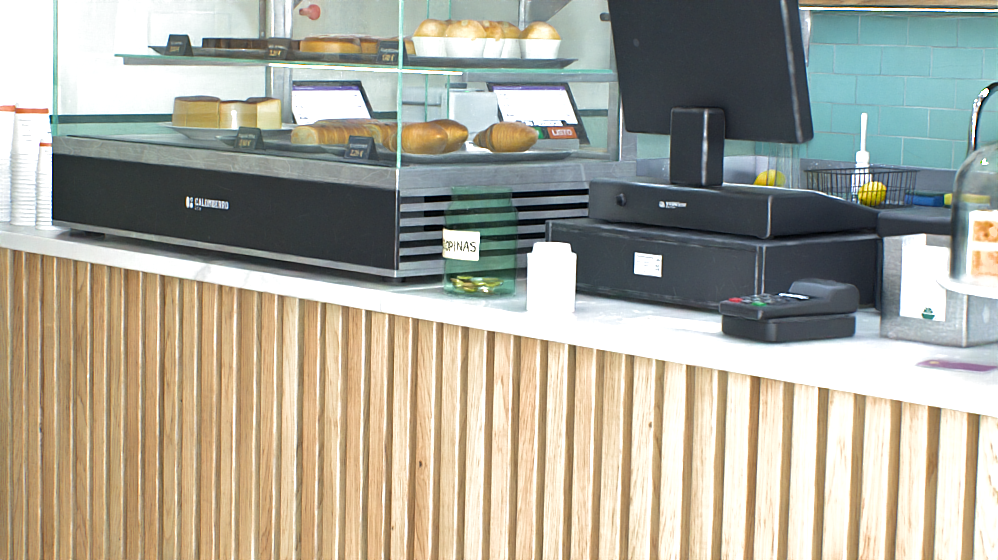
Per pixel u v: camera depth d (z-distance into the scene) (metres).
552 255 2.885
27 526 3.895
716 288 2.908
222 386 3.423
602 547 2.831
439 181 3.166
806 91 2.933
